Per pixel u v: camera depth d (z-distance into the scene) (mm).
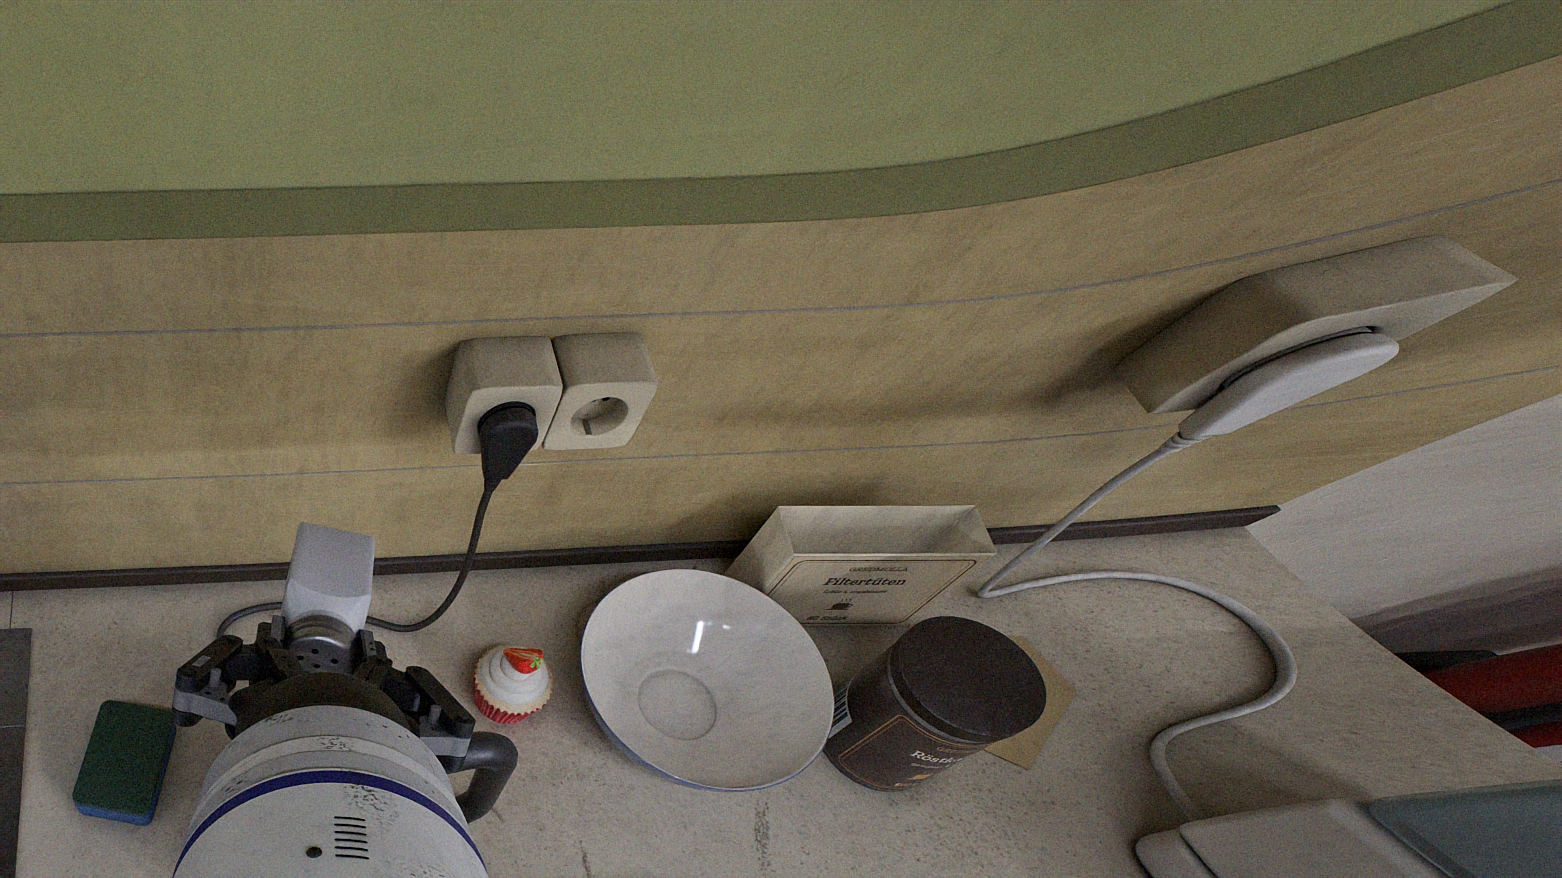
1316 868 703
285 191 293
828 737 757
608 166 200
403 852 236
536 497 818
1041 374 732
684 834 788
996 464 827
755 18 177
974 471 833
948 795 811
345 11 169
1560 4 315
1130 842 798
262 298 608
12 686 831
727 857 780
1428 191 655
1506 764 841
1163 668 875
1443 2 208
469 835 277
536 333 652
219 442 724
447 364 671
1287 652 876
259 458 744
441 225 308
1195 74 205
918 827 797
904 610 861
